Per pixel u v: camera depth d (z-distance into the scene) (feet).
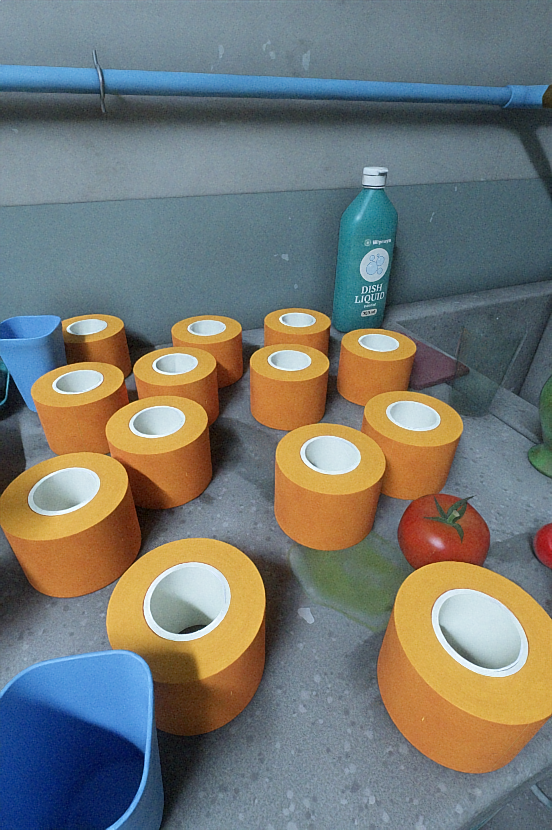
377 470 1.128
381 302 2.291
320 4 1.749
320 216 2.213
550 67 2.303
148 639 0.758
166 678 0.709
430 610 0.808
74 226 1.802
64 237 1.808
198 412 1.332
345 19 1.811
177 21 1.600
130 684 0.666
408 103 2.101
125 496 1.050
